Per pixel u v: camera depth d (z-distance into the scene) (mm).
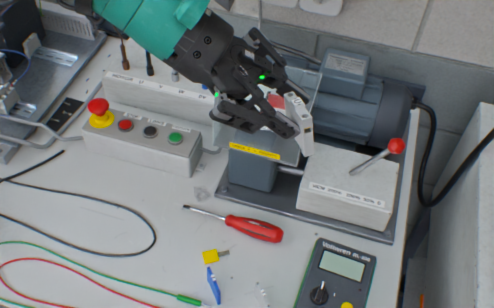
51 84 1098
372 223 892
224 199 948
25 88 1087
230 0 494
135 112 1087
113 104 1100
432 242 1096
